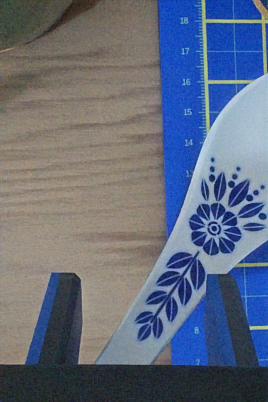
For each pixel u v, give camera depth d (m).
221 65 0.286
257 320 0.280
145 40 0.284
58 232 0.273
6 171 0.272
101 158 0.278
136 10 0.285
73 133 0.277
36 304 0.270
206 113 0.283
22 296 0.269
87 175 0.277
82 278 0.273
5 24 0.236
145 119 0.282
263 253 0.282
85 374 0.144
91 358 0.271
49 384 0.142
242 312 0.189
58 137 0.276
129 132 0.280
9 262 0.270
